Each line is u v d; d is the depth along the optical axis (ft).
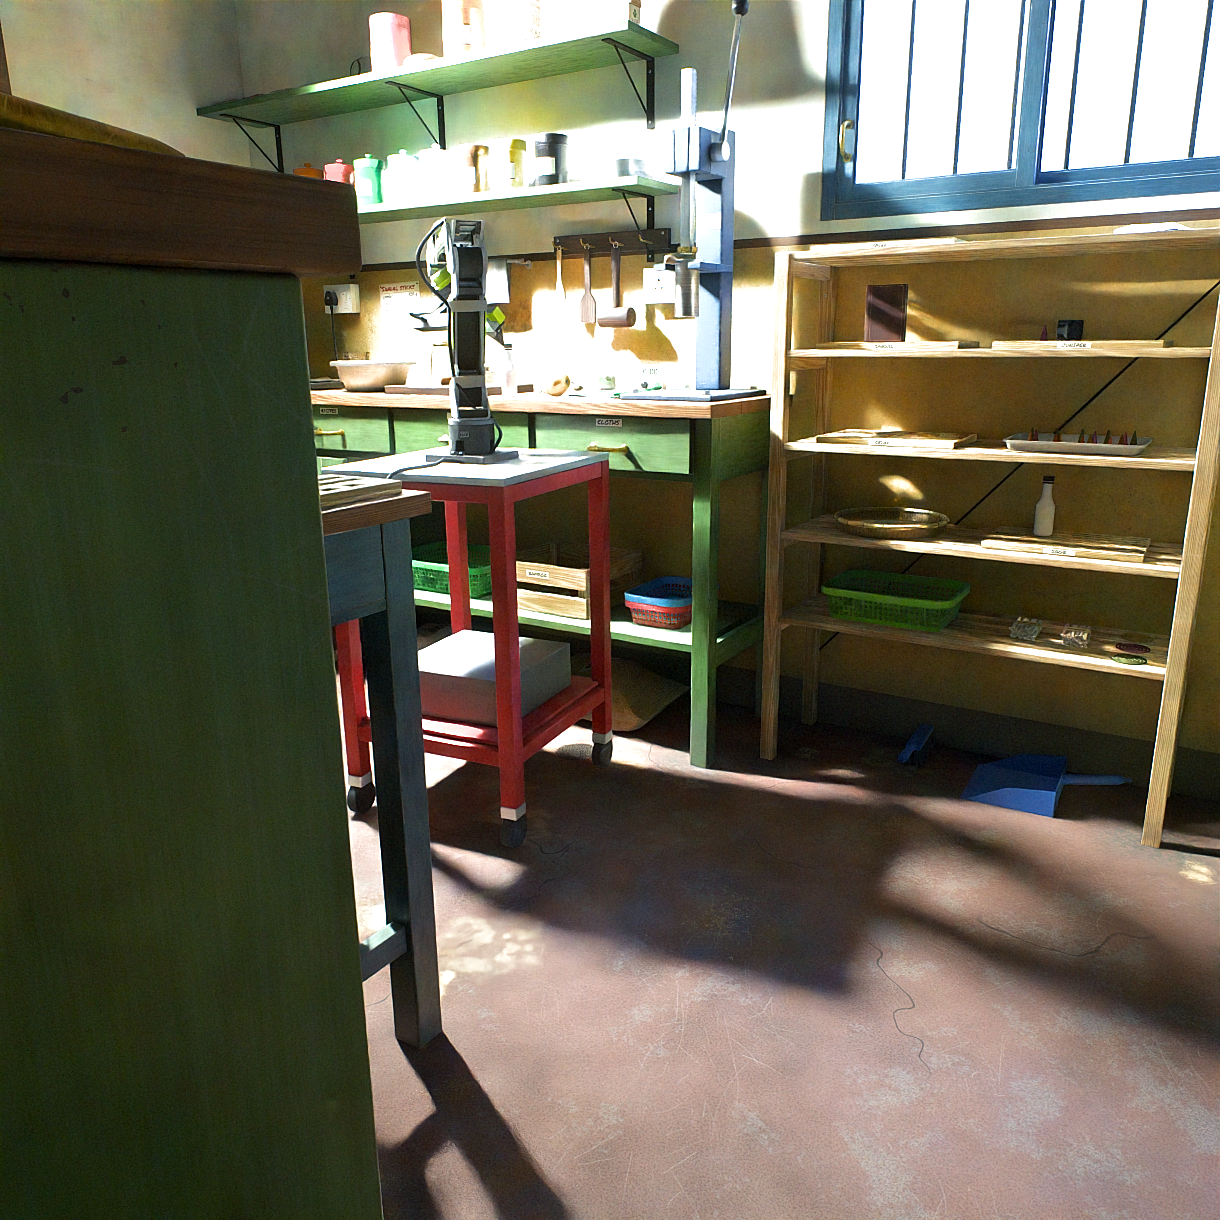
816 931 5.584
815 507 8.089
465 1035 4.775
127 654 0.678
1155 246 6.129
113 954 0.699
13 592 0.609
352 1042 0.920
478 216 9.354
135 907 0.709
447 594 9.113
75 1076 0.687
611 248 8.615
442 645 7.350
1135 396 6.793
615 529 9.326
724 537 8.730
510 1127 4.214
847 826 6.780
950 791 7.287
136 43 9.574
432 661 6.985
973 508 7.503
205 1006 0.772
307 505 0.792
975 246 6.227
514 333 9.437
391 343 10.295
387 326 10.271
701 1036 4.752
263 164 10.694
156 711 0.703
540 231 9.028
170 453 0.685
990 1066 4.538
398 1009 4.694
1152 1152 4.052
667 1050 4.661
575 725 8.606
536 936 5.563
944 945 5.444
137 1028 0.723
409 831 4.410
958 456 6.570
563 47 7.760
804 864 6.296
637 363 8.801
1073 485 7.128
